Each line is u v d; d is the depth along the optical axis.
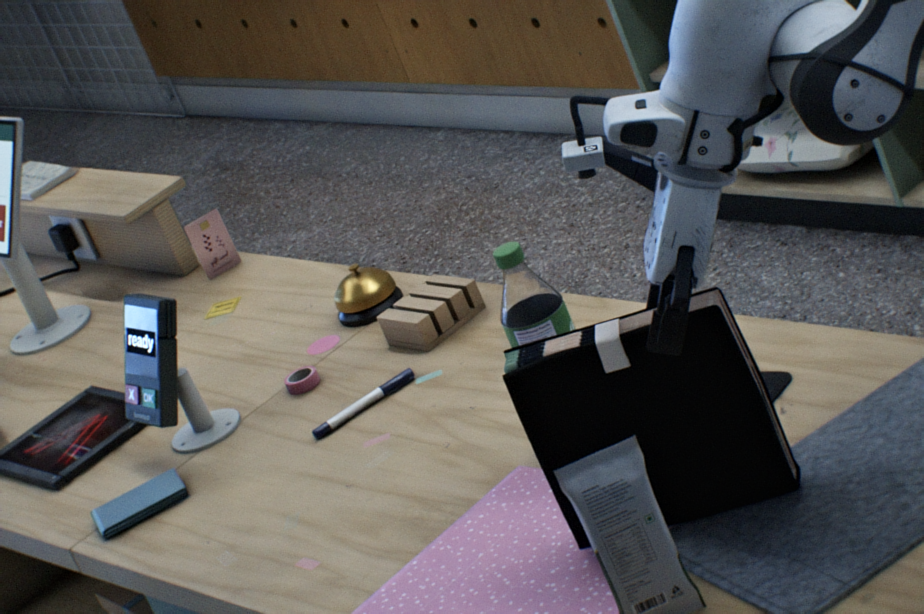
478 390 2.796
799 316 4.731
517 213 5.724
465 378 2.837
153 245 3.494
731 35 2.111
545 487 2.537
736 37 2.112
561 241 5.484
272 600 2.547
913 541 2.185
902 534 2.201
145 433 3.047
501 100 6.177
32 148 7.699
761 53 2.132
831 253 4.917
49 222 3.705
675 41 2.142
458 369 2.865
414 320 2.934
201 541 2.728
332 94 6.737
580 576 2.355
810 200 5.012
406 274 3.175
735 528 2.318
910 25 2.067
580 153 2.187
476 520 2.531
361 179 6.323
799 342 2.604
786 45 2.126
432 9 6.083
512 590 2.380
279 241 6.156
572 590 2.338
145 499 2.845
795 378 2.538
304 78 6.693
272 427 2.920
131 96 7.583
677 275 2.184
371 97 6.603
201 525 2.763
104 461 3.020
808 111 2.085
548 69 5.874
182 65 7.138
